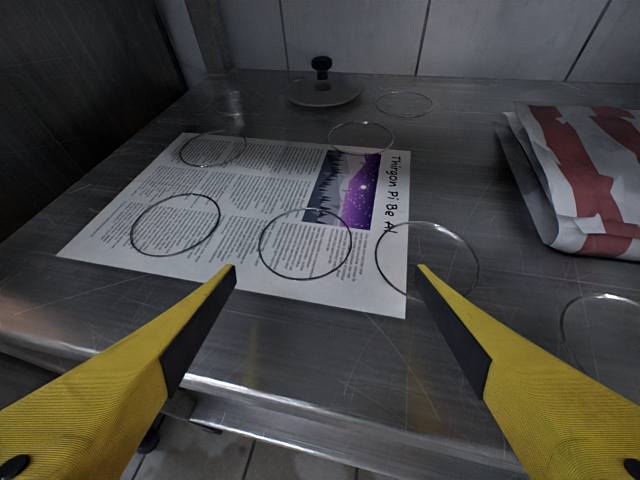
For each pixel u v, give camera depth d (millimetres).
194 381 142
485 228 198
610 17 335
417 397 132
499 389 75
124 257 194
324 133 291
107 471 60
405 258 184
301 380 139
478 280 171
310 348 149
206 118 323
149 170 260
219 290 122
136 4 356
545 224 190
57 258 196
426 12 368
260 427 430
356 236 197
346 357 145
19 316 168
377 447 408
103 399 65
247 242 198
